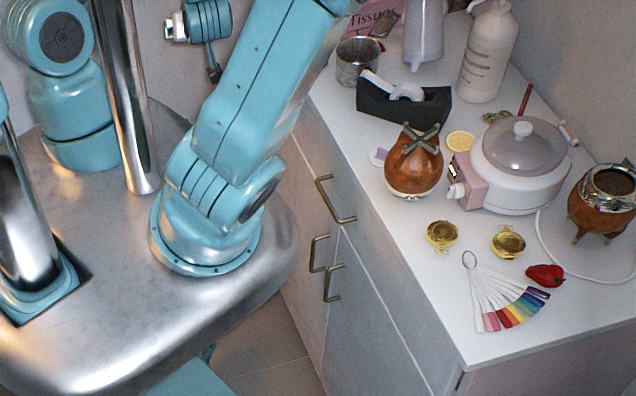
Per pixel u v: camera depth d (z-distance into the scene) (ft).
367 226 4.258
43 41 3.411
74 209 3.669
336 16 2.081
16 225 3.048
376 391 4.944
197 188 2.838
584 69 3.945
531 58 4.349
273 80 2.290
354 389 5.439
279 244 3.417
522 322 3.540
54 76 3.530
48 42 3.423
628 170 3.474
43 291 3.429
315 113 4.542
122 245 3.506
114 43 2.948
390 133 4.301
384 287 4.267
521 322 3.503
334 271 5.132
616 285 3.578
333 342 5.635
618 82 3.734
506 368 3.628
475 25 4.025
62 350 3.243
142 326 3.257
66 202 3.702
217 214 2.850
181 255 3.275
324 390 6.595
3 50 6.077
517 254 3.706
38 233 3.162
